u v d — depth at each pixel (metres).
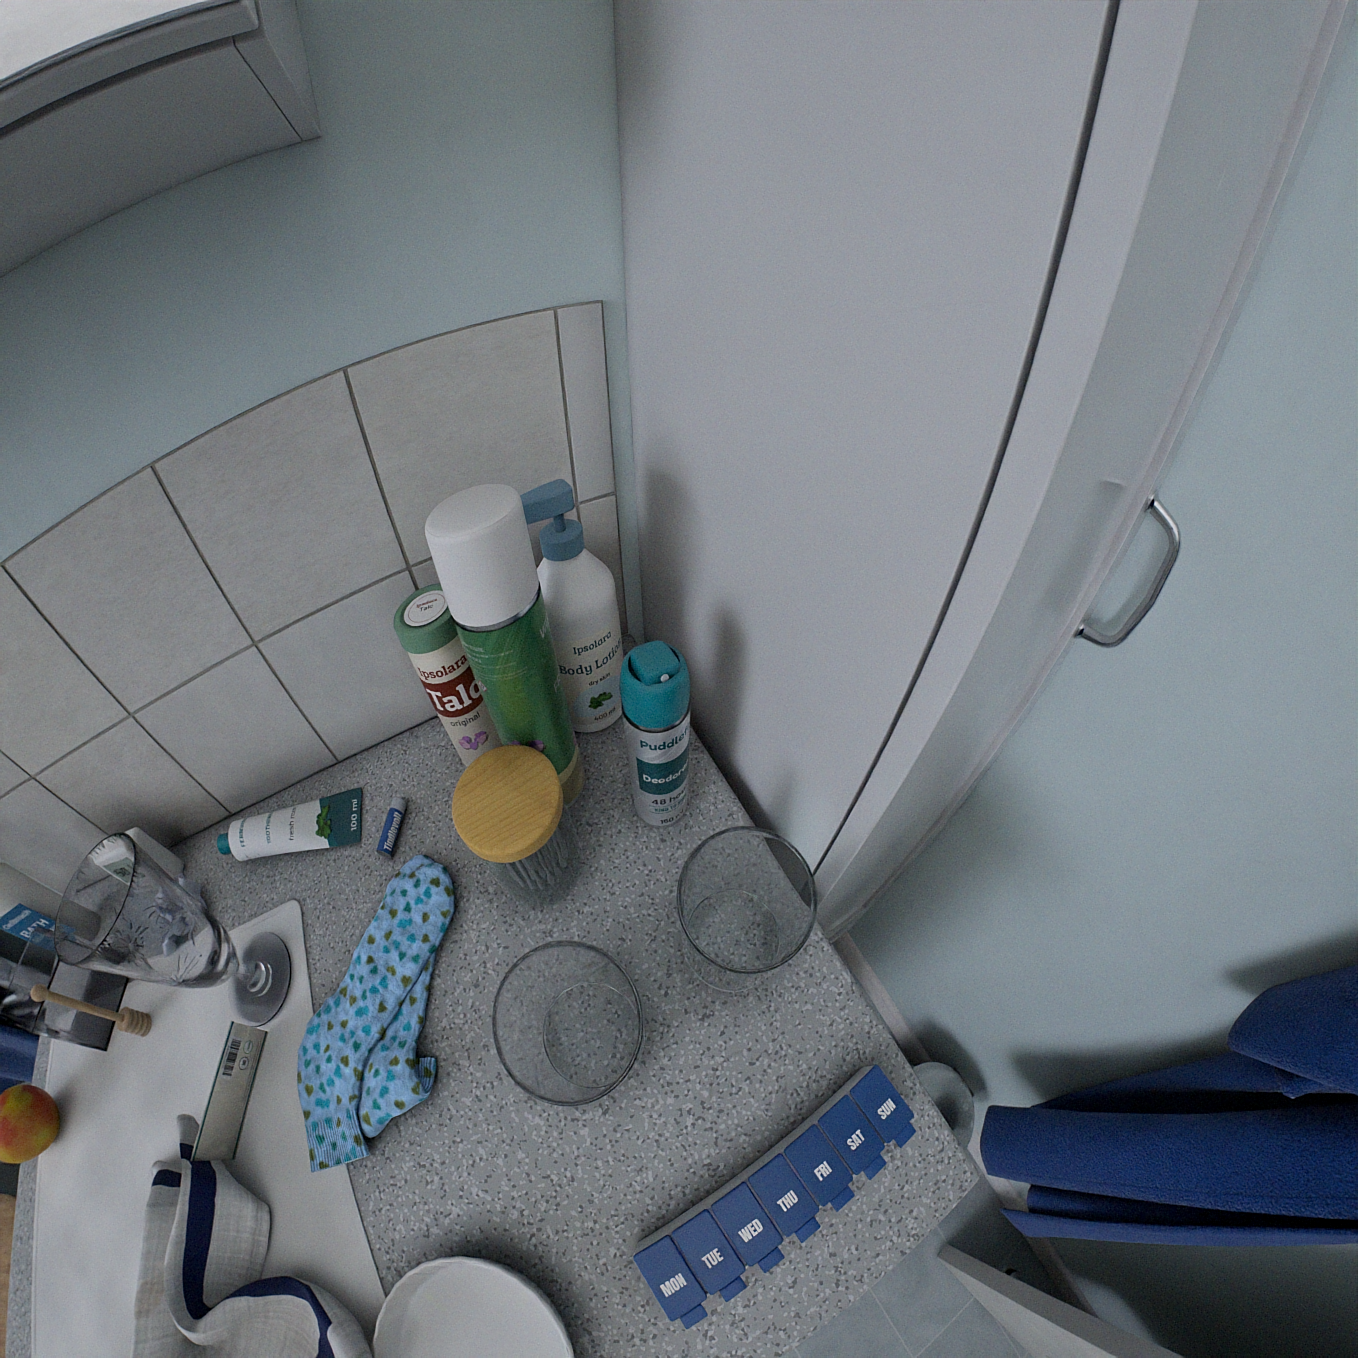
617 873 0.342
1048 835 0.455
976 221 0.085
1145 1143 0.235
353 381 0.228
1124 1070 0.360
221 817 0.347
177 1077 0.196
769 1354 0.136
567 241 0.243
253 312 0.170
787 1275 0.166
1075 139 0.052
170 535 0.204
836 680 0.240
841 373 0.160
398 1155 0.203
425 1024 0.263
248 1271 0.127
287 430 0.220
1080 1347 0.229
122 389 0.143
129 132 0.056
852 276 0.133
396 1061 0.230
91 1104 0.158
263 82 0.072
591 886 0.336
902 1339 0.466
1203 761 0.259
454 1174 0.201
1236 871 0.234
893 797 0.227
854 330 0.145
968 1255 0.502
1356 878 0.134
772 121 0.120
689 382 0.261
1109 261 0.062
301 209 0.151
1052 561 0.150
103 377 0.132
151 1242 0.100
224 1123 0.175
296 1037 0.239
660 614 0.453
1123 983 0.364
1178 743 0.282
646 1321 0.152
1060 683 0.399
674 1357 0.138
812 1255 0.172
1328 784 0.156
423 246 0.203
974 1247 0.559
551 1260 0.173
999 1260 0.527
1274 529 0.168
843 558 0.204
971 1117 0.578
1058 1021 0.468
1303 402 0.124
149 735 0.259
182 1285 0.094
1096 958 0.401
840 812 0.275
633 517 0.425
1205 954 0.265
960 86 0.065
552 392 0.307
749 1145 0.220
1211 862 0.259
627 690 0.269
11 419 0.103
